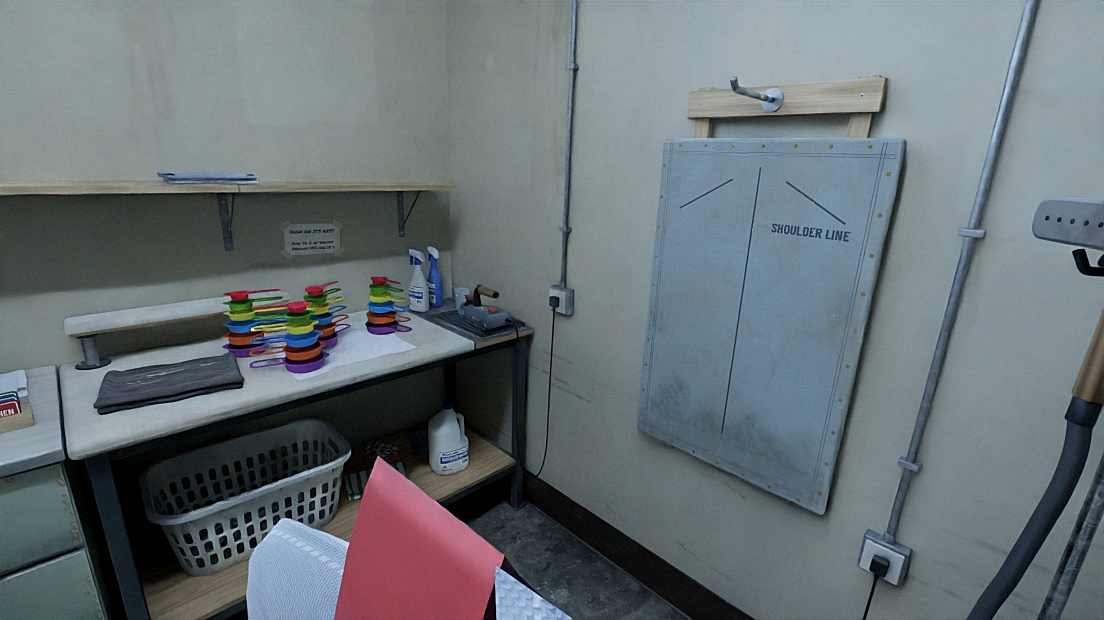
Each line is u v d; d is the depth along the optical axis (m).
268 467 1.868
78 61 1.398
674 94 1.457
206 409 1.276
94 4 1.395
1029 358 1.005
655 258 1.536
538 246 1.981
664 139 1.506
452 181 2.319
